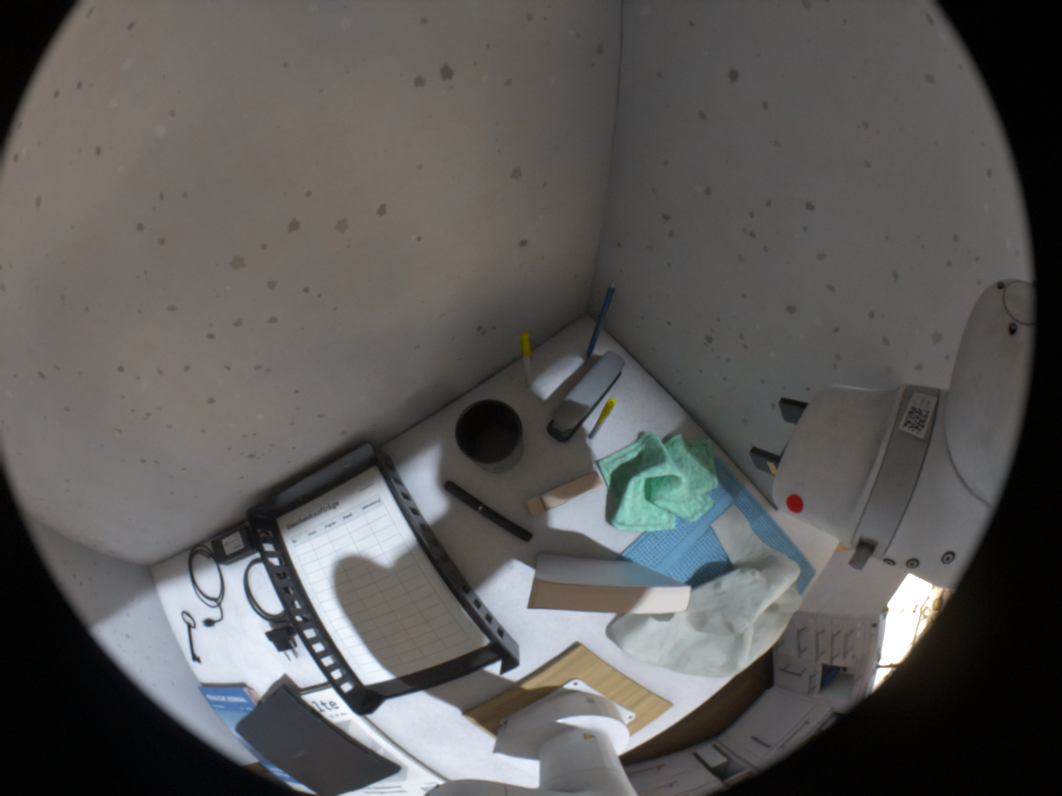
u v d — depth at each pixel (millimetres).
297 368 267
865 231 132
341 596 301
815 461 89
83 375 99
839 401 96
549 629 281
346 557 339
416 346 354
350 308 265
